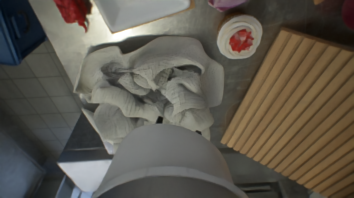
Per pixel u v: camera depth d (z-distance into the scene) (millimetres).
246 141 433
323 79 291
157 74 299
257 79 342
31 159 1833
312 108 322
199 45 307
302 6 280
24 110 1643
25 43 1025
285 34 284
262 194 665
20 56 981
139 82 312
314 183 402
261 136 404
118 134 324
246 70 354
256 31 261
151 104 316
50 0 263
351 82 276
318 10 285
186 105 288
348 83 278
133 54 290
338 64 272
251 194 667
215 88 370
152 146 93
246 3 275
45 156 2119
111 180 69
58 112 1674
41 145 1993
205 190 59
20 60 996
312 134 346
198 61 282
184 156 90
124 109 311
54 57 1312
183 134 107
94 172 585
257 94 357
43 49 1269
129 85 312
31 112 1662
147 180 61
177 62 283
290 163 410
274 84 332
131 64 307
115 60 321
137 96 367
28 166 1818
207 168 89
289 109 343
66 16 251
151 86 311
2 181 1546
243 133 423
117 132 324
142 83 312
